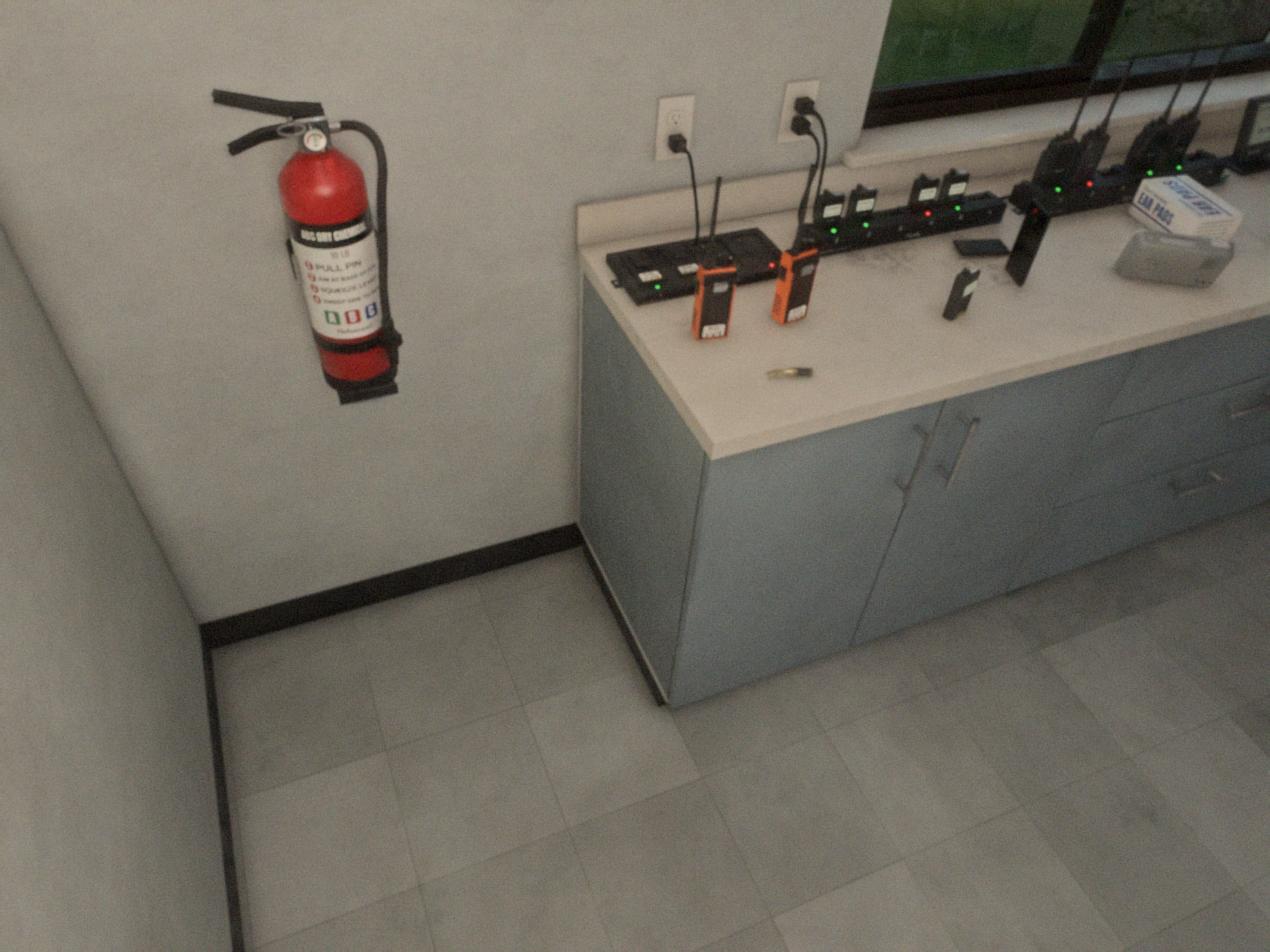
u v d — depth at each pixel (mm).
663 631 1826
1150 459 2001
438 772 1899
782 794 1903
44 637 1051
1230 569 2421
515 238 1661
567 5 1415
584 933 1689
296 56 1313
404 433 1871
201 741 1731
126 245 1399
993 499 1840
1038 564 2151
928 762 1973
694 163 1702
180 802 1462
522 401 1939
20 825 860
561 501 2210
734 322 1557
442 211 1568
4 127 1232
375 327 1522
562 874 1763
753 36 1574
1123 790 1950
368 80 1374
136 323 1490
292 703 1995
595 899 1733
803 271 1482
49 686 1026
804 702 2064
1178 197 1813
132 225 1383
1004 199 1931
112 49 1219
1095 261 1766
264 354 1621
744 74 1617
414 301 1668
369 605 2193
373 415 1808
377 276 1480
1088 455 1872
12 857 827
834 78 1696
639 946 1677
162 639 1631
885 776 1944
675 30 1511
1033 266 1741
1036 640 2221
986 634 2226
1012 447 1727
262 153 1386
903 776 1947
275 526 1905
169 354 1549
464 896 1724
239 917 1665
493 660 2100
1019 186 1883
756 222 1806
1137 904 1779
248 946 1643
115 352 1509
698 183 1737
